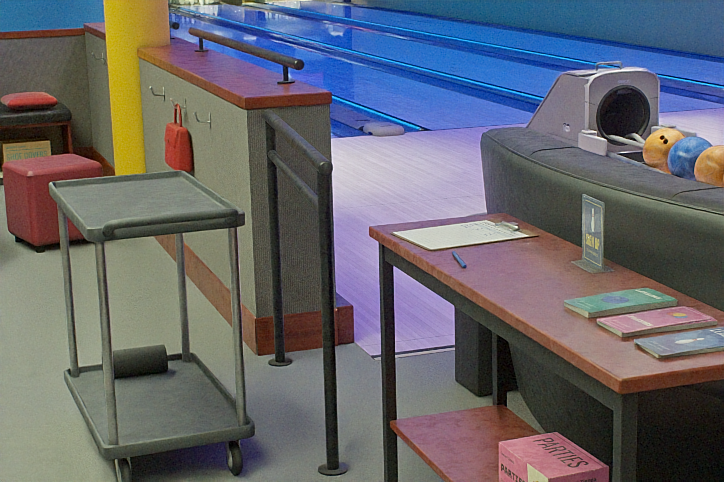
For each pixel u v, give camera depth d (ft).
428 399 14.791
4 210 25.506
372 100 39.737
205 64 19.636
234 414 13.206
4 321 18.211
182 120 19.605
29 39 28.875
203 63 19.788
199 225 12.129
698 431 10.550
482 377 14.727
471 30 64.026
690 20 50.956
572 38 58.954
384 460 12.301
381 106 38.383
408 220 23.617
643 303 9.118
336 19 72.494
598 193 11.000
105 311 12.058
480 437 11.703
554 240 11.158
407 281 19.609
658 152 20.005
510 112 36.480
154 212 12.731
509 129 13.782
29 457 13.467
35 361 16.476
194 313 18.340
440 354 16.316
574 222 11.361
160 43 22.911
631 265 10.700
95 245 11.929
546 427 13.470
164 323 17.914
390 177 27.650
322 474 12.851
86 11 29.131
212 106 17.555
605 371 7.932
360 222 23.564
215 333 17.410
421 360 16.112
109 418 12.287
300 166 16.138
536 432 11.781
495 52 52.674
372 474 12.820
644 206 10.477
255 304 16.324
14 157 28.252
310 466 13.050
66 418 14.518
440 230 11.577
